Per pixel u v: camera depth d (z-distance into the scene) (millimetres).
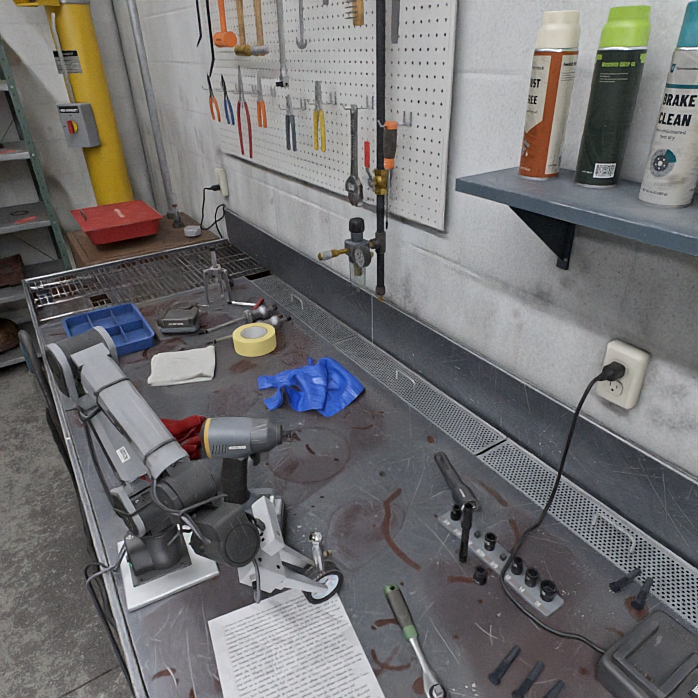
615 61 734
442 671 782
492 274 1181
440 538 991
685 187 702
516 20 948
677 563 949
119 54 3273
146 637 841
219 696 761
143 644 831
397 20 1080
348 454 1201
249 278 2172
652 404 944
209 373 1484
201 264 2308
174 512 698
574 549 962
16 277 3085
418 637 828
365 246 1319
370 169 1412
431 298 1393
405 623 830
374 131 1349
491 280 1191
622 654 739
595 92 769
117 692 1610
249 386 1452
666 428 935
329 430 1277
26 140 2740
